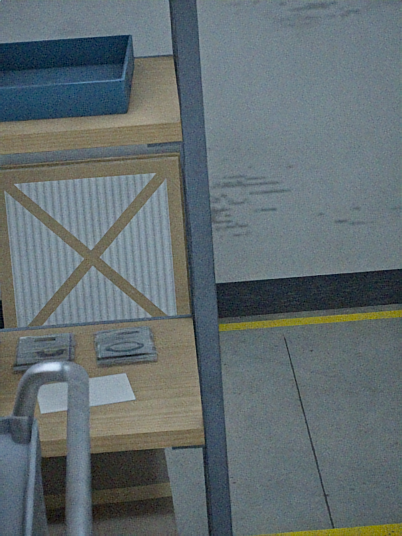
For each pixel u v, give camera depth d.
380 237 4.048
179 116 2.052
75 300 3.905
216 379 2.155
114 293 3.905
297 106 3.912
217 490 2.217
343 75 3.890
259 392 3.623
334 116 3.926
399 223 4.037
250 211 4.006
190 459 3.314
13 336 2.569
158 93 2.192
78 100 2.080
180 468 3.276
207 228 2.076
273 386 3.651
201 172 2.047
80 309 3.909
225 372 3.750
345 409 3.502
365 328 3.960
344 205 4.012
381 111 3.927
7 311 3.904
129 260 3.892
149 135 2.028
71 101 2.080
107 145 2.030
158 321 2.590
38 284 3.895
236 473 3.237
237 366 3.780
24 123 2.074
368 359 3.766
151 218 3.876
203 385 2.157
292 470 3.233
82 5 3.796
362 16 3.839
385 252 4.064
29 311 3.906
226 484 2.214
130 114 2.082
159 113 2.076
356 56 3.874
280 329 3.993
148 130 2.026
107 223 3.874
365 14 3.837
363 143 3.955
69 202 3.862
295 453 3.307
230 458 3.305
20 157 3.925
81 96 2.078
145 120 2.044
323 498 3.107
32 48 2.382
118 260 3.891
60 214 3.866
